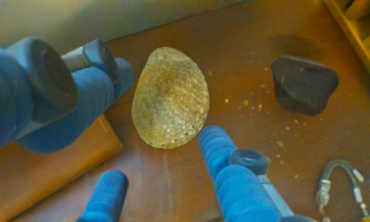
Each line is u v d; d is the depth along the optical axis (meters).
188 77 0.201
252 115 0.220
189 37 0.243
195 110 0.198
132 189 0.194
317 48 0.248
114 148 0.190
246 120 0.218
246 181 0.083
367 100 0.232
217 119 0.217
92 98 0.060
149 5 0.270
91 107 0.059
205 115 0.207
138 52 0.234
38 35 0.244
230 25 0.251
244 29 0.250
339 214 0.196
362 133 0.221
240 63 0.237
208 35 0.245
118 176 0.133
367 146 0.217
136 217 0.188
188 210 0.191
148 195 0.193
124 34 0.295
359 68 0.244
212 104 0.221
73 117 0.050
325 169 0.202
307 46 0.248
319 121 0.222
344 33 0.257
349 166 0.206
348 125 0.222
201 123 0.205
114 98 0.092
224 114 0.219
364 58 0.241
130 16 0.273
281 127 0.218
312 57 0.244
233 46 0.243
